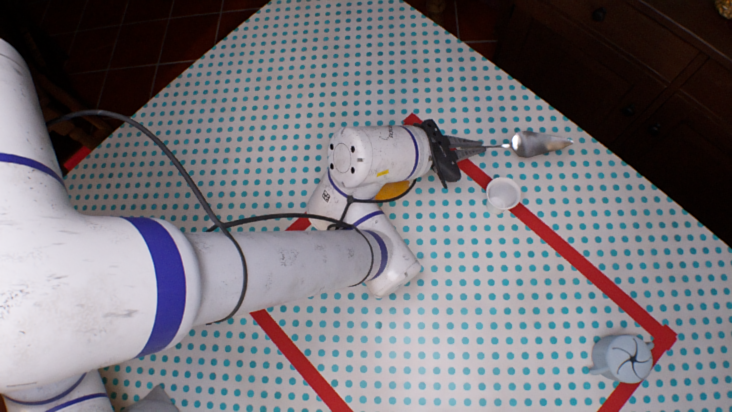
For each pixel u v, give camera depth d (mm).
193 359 881
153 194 1024
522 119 976
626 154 1330
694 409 736
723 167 1055
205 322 360
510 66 1471
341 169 673
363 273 603
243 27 1166
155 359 889
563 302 834
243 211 980
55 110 1198
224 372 865
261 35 1148
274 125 1047
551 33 1218
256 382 852
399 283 700
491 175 940
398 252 696
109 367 894
